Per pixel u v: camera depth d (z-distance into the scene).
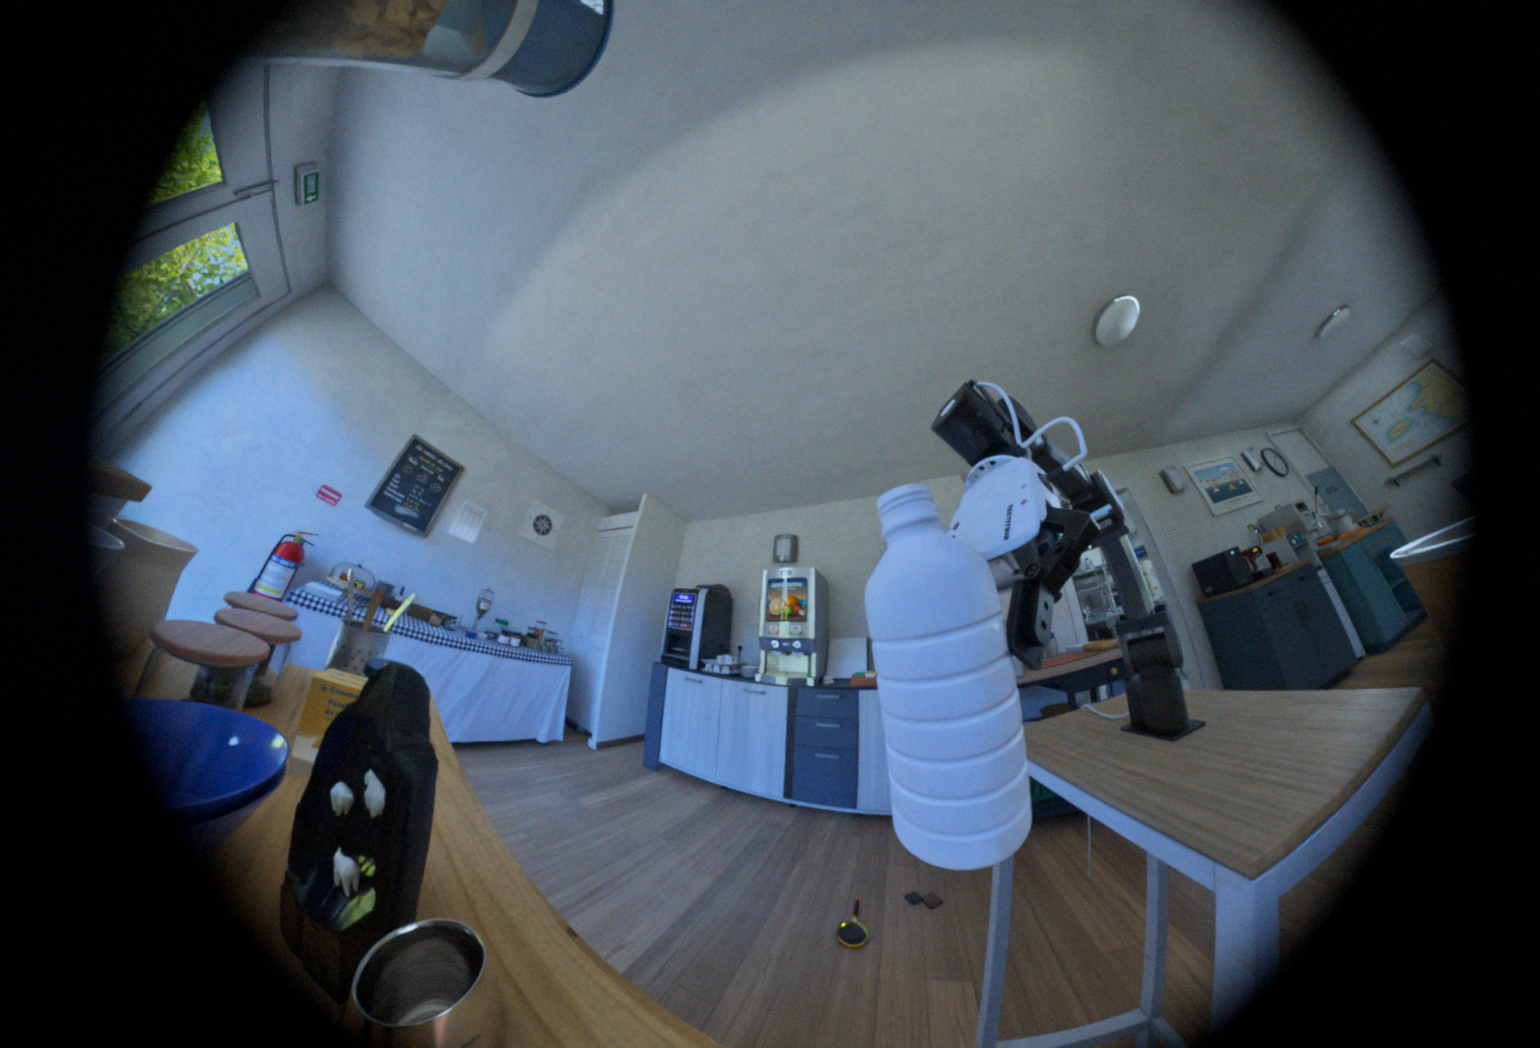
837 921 0.324
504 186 0.471
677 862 0.558
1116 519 0.283
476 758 0.693
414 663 0.645
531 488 2.053
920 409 1.586
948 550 0.118
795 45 0.263
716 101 0.408
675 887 0.429
